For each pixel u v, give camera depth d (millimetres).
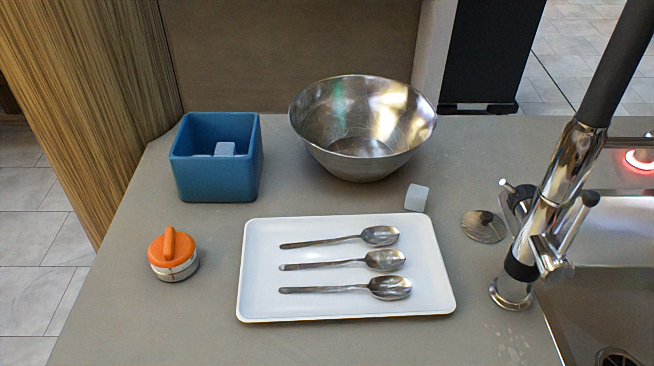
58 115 836
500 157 897
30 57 760
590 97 442
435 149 915
